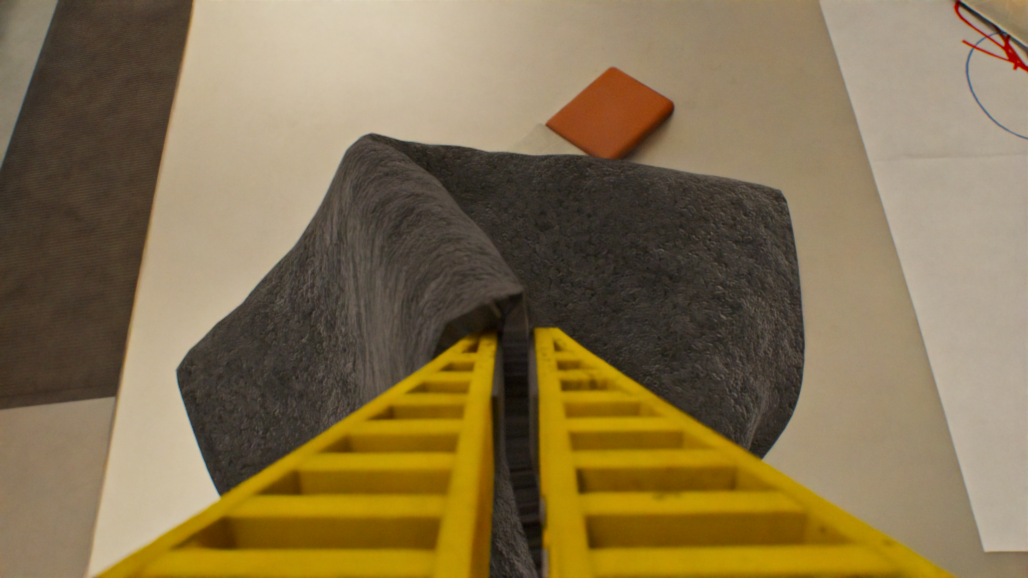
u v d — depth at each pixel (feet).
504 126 0.993
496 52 1.064
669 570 0.165
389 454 0.232
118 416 0.840
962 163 0.884
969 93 0.935
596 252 0.811
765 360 0.742
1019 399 0.737
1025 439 0.717
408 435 0.252
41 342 4.397
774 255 0.797
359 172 0.720
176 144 1.044
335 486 0.226
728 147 0.935
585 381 0.307
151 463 0.807
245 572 0.169
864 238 0.849
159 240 0.961
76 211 4.890
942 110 0.927
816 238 0.856
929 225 0.847
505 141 0.979
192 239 0.956
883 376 0.766
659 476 0.222
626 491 0.224
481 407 0.273
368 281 0.621
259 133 1.036
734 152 0.930
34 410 4.187
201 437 0.772
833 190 0.886
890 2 1.030
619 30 1.060
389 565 0.170
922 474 0.713
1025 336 0.769
